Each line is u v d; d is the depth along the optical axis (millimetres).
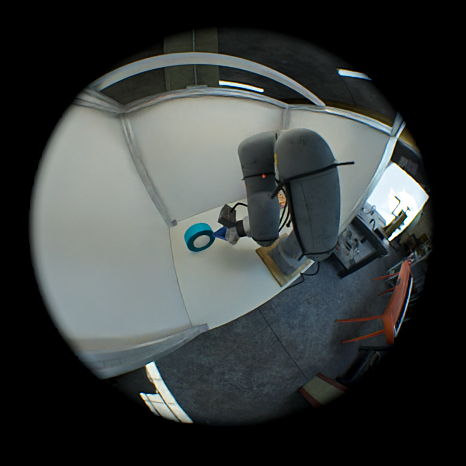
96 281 68
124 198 208
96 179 101
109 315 60
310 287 1011
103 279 83
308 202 113
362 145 164
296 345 590
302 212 129
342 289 877
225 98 268
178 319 234
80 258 53
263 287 377
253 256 471
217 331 788
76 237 53
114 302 83
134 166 288
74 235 50
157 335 122
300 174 95
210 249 502
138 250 220
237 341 711
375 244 505
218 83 296
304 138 73
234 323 847
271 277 401
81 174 60
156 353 71
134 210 254
